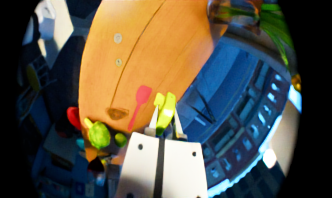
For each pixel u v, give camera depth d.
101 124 0.236
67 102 0.789
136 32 0.154
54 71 0.419
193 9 0.146
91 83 0.173
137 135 0.073
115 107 0.253
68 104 0.817
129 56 0.183
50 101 0.514
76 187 0.532
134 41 0.165
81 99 0.179
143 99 0.271
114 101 0.239
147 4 0.121
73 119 0.435
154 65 0.221
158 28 0.164
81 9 0.313
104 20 0.107
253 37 0.128
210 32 0.201
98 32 0.116
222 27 0.193
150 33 0.166
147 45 0.182
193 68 0.274
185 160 0.060
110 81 0.198
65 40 0.135
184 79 0.291
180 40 0.199
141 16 0.135
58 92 0.598
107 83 0.197
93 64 0.151
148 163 0.056
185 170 0.053
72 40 0.446
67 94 0.733
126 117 0.299
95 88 0.187
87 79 0.161
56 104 0.639
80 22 0.251
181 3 0.132
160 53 0.206
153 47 0.190
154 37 0.175
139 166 0.052
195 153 0.064
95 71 0.163
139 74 0.221
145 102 0.283
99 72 0.170
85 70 0.146
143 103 0.281
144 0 0.113
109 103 0.235
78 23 0.232
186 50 0.223
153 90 0.271
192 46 0.220
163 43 0.192
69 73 0.621
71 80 0.687
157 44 0.189
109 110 0.250
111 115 0.265
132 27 0.144
